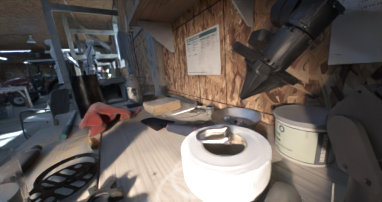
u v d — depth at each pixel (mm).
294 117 256
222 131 278
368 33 244
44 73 10821
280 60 232
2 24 3303
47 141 431
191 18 684
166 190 221
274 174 234
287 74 283
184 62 829
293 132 246
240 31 468
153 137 401
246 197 181
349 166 135
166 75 1114
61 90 2605
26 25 3530
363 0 240
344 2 259
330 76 302
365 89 125
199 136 264
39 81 6620
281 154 279
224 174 176
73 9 2204
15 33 4005
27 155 316
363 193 133
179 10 687
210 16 572
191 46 726
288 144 259
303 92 351
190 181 211
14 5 2553
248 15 404
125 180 248
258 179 182
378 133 117
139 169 274
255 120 409
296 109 295
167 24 852
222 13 516
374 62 247
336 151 148
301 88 352
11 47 5495
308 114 264
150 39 1087
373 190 115
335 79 296
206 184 187
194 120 503
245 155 208
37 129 3064
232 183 175
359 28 251
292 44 218
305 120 239
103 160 312
